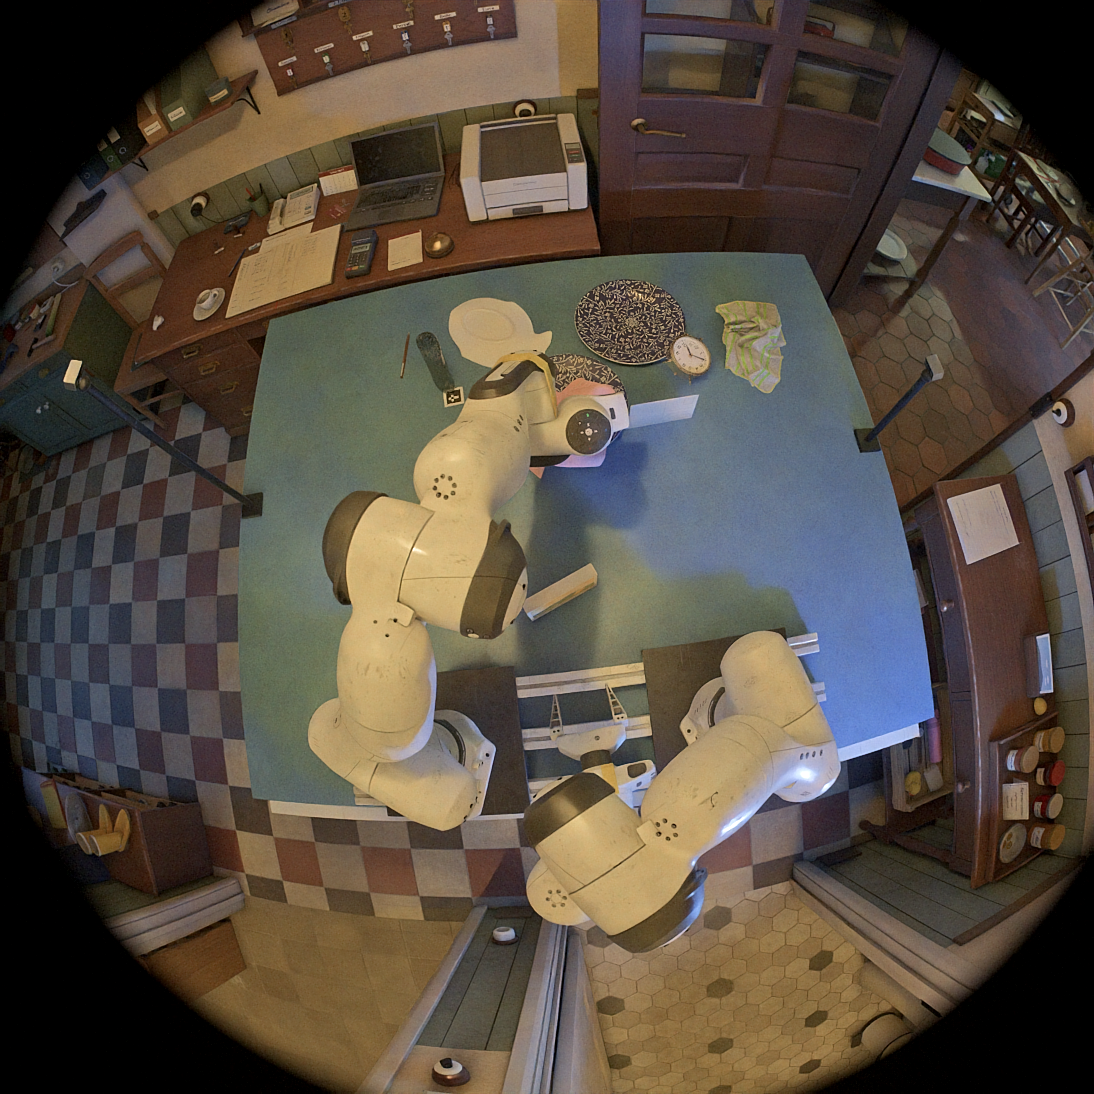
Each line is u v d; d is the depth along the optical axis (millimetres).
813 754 605
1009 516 1122
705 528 1169
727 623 1111
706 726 923
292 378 1316
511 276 1378
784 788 612
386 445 1246
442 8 1006
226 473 2138
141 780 1739
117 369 1874
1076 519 930
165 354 1527
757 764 515
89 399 1852
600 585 1142
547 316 1334
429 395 1279
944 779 1475
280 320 1380
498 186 1367
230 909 1483
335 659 1110
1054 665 1016
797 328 1313
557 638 1114
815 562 1140
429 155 1497
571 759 1044
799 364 1281
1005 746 967
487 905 1636
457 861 1688
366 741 552
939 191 1584
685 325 1287
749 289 1351
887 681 1058
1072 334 2122
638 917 425
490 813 973
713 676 1037
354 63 1139
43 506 2159
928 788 1480
